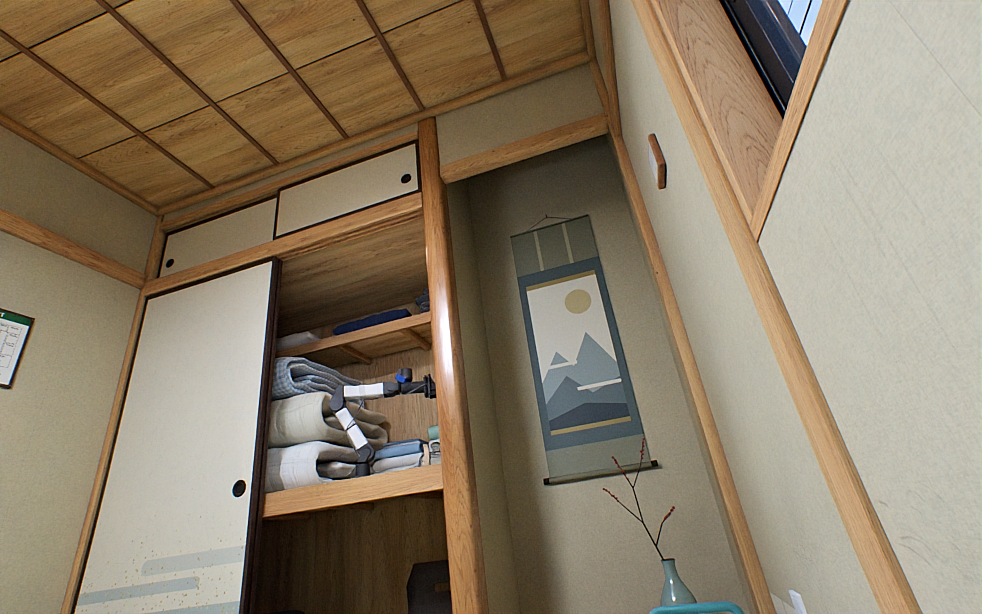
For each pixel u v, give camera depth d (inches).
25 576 73.03
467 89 90.79
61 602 76.40
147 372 91.68
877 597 22.36
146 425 86.46
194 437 81.95
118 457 85.54
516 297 97.62
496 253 103.25
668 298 65.13
